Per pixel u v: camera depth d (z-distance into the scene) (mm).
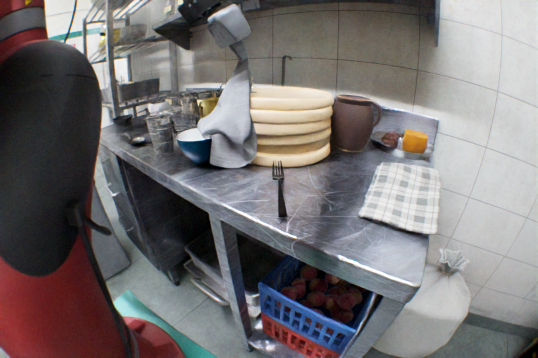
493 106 503
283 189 430
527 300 527
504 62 417
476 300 728
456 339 727
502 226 590
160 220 961
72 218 85
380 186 389
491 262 649
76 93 88
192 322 942
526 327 522
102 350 106
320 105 483
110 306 109
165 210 973
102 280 103
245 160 503
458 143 631
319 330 545
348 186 440
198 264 1072
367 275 261
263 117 460
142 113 1880
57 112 75
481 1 371
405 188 365
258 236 359
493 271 648
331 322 496
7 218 50
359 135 560
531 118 414
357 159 559
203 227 1208
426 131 671
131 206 833
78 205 87
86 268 104
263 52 947
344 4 663
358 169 508
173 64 1261
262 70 990
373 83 742
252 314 885
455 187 687
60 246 78
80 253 97
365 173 490
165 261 1032
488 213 622
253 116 466
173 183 472
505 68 423
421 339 617
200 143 474
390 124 742
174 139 704
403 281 235
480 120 552
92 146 111
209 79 1207
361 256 278
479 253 681
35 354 51
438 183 353
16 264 52
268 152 516
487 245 650
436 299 587
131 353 145
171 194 981
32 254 61
